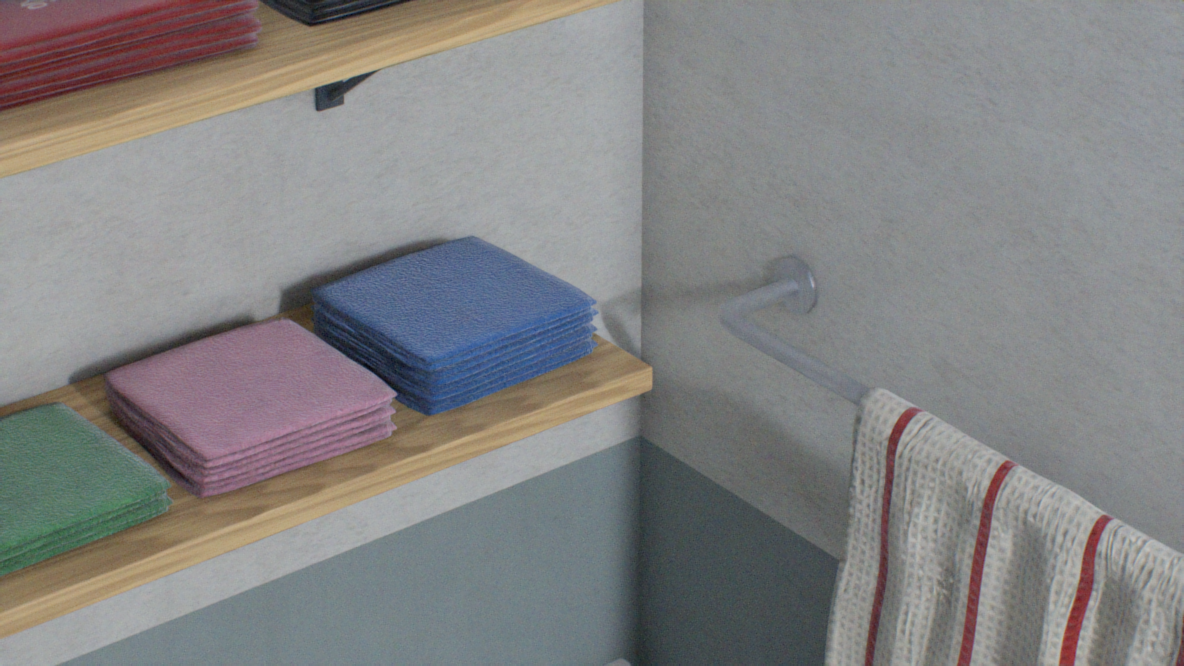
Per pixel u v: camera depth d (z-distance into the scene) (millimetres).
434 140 2189
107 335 2062
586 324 2086
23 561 1828
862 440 2041
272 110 2080
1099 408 1976
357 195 2161
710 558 2432
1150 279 1897
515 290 2085
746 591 2402
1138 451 1956
